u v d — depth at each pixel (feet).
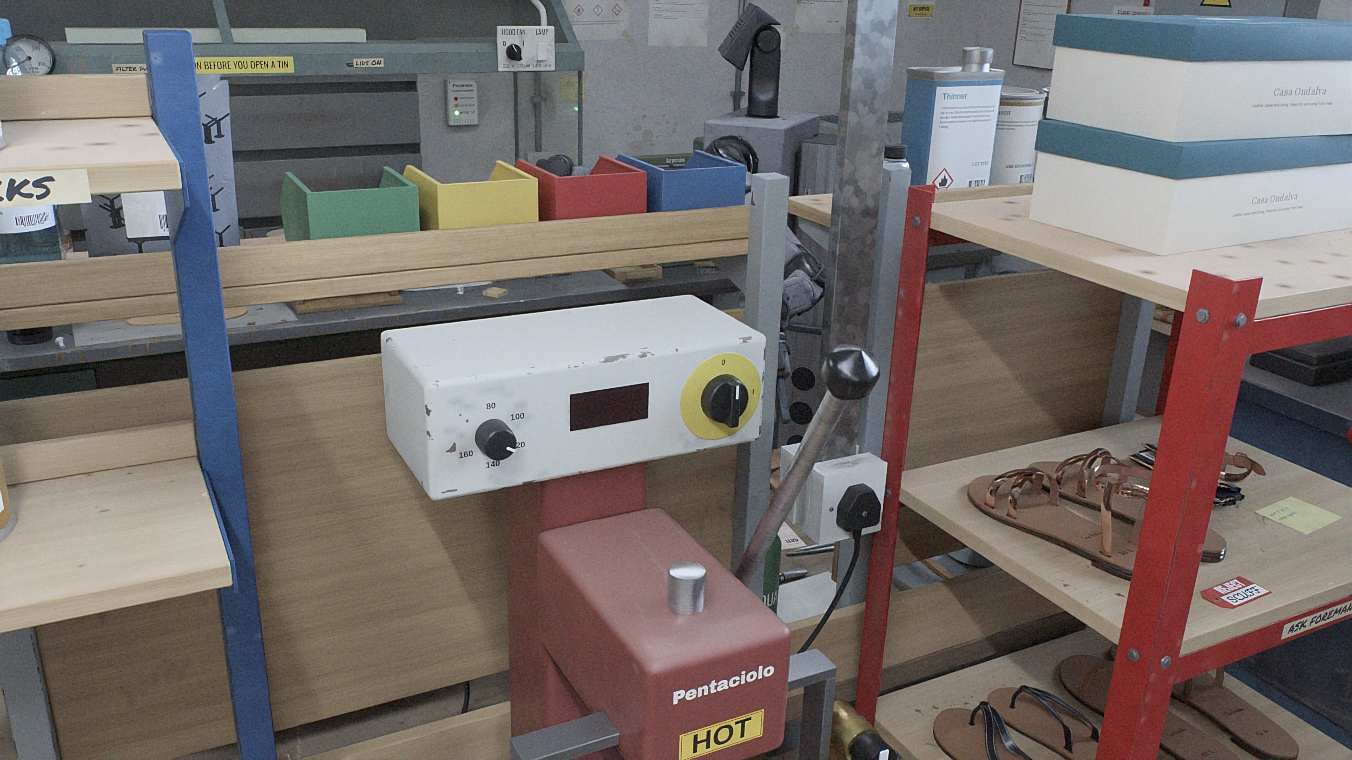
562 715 3.369
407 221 3.441
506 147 11.252
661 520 3.168
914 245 3.965
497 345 3.020
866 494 4.096
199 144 2.691
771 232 3.894
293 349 10.920
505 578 3.970
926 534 4.920
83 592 2.367
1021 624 5.189
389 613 3.798
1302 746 4.545
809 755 3.152
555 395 2.921
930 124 4.313
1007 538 3.898
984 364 4.740
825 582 5.367
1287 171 3.546
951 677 4.908
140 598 2.426
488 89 10.974
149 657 3.456
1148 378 12.047
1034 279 4.713
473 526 3.839
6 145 2.266
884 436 4.279
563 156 9.426
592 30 11.266
